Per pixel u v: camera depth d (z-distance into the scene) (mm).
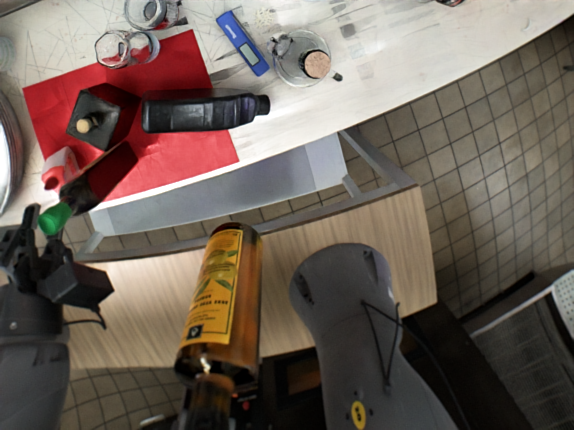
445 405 628
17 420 172
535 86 1560
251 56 613
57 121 607
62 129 605
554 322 919
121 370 1296
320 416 686
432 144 1521
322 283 515
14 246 277
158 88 619
